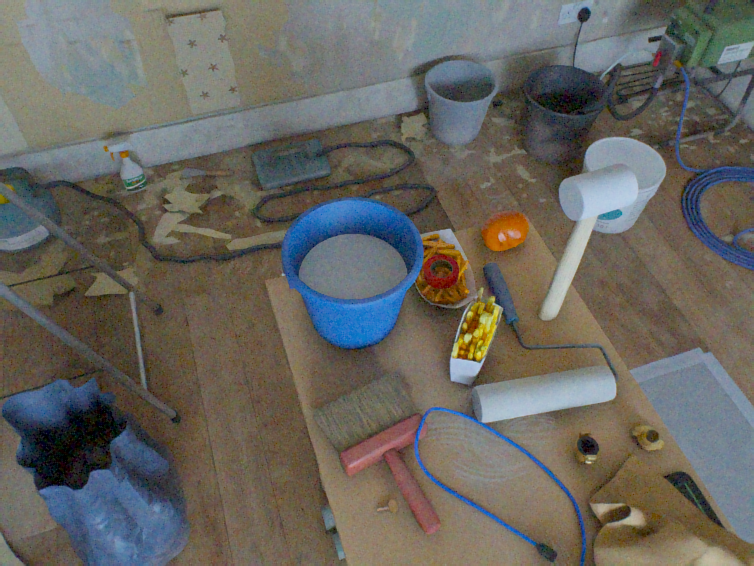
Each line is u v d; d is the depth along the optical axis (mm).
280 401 1865
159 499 1375
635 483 960
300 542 1624
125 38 2074
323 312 1008
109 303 2079
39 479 1240
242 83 2343
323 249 1103
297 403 1862
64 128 2251
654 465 990
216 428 1814
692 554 838
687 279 2146
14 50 1990
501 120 2655
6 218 2122
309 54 2340
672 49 2318
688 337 2005
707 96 2673
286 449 1775
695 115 2678
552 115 2266
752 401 1870
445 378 1083
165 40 2122
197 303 2081
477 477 977
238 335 2005
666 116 2675
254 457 1762
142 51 2126
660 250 2225
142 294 1951
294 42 2283
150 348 1975
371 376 1085
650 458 997
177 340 1993
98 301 2084
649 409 1048
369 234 1121
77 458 1515
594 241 2249
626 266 2180
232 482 1719
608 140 2222
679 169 2476
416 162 2497
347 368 1094
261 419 1830
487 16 2464
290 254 1019
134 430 1484
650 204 2361
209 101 2355
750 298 2098
